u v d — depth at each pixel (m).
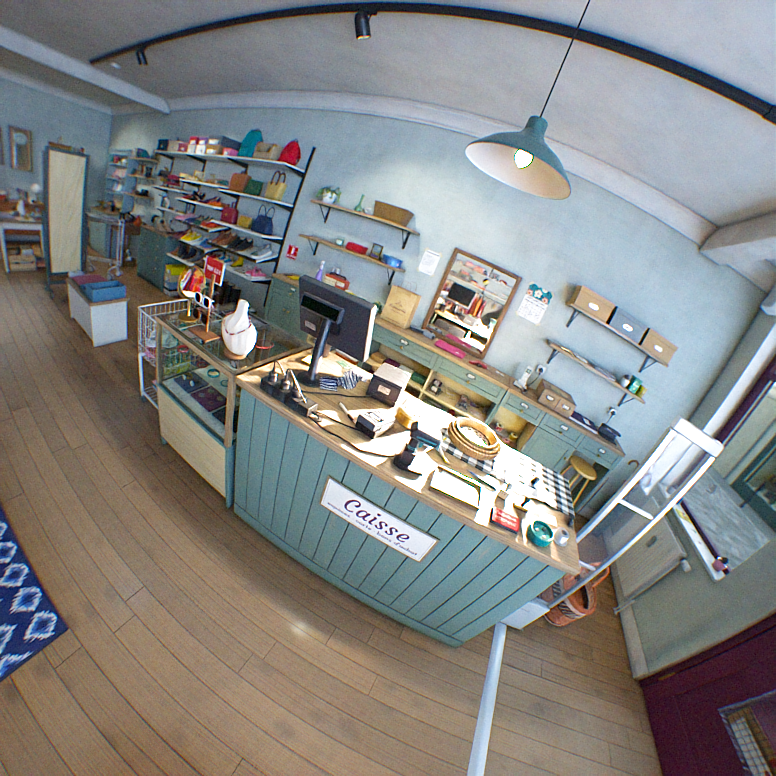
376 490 1.052
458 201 2.272
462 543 0.993
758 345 1.458
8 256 2.262
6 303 1.887
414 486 0.980
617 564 1.939
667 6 0.479
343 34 1.229
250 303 3.412
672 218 1.613
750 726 0.566
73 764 0.394
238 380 1.124
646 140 1.144
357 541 1.189
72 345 1.931
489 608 1.061
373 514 1.089
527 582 0.952
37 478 1.014
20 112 2.343
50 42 1.413
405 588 1.194
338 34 1.236
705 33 0.487
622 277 1.965
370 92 1.985
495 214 2.203
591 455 2.161
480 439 1.341
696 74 0.618
